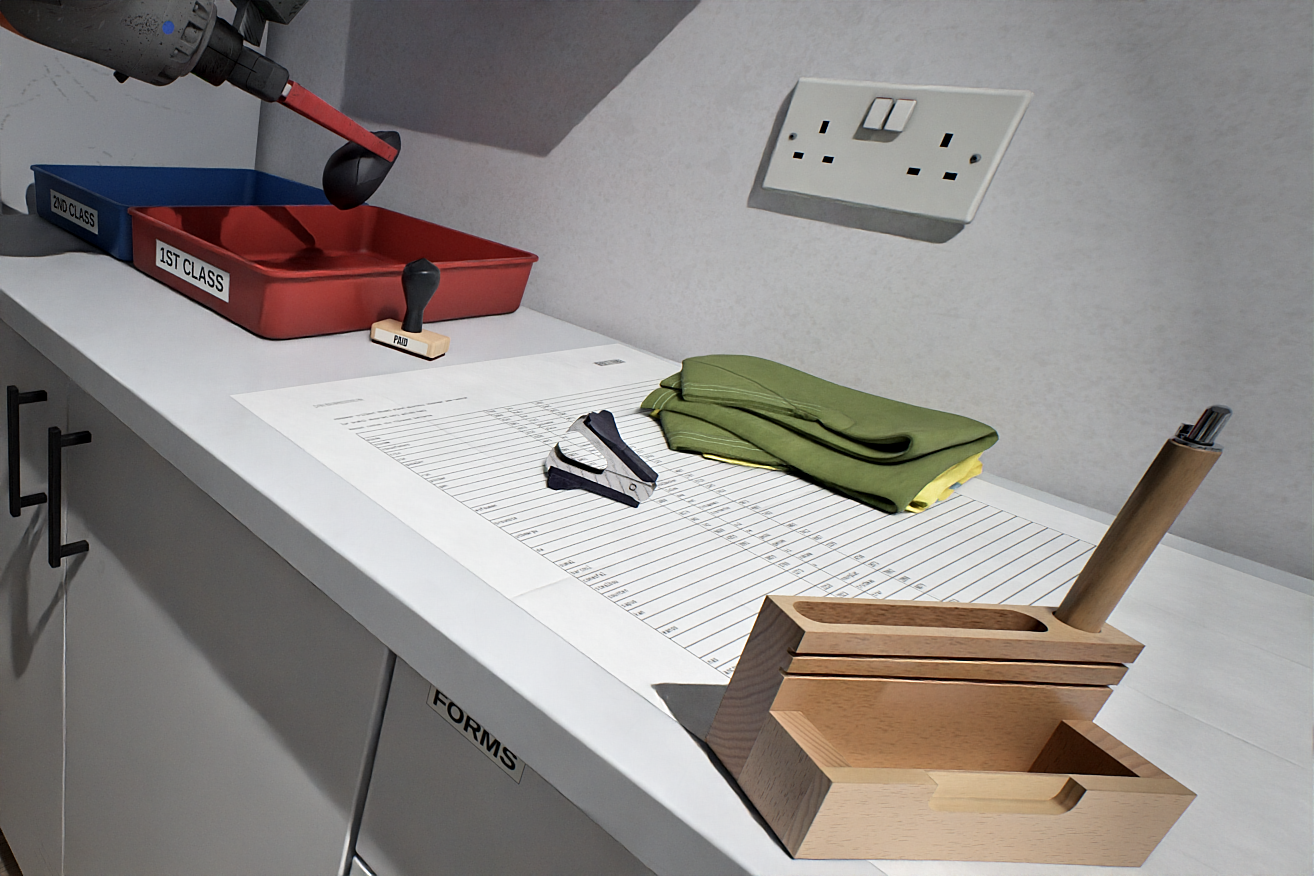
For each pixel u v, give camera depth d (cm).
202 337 68.6
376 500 46.1
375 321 74.8
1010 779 27.0
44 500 79.6
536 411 61.3
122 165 113.0
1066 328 57.1
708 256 75.0
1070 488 58.2
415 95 99.6
